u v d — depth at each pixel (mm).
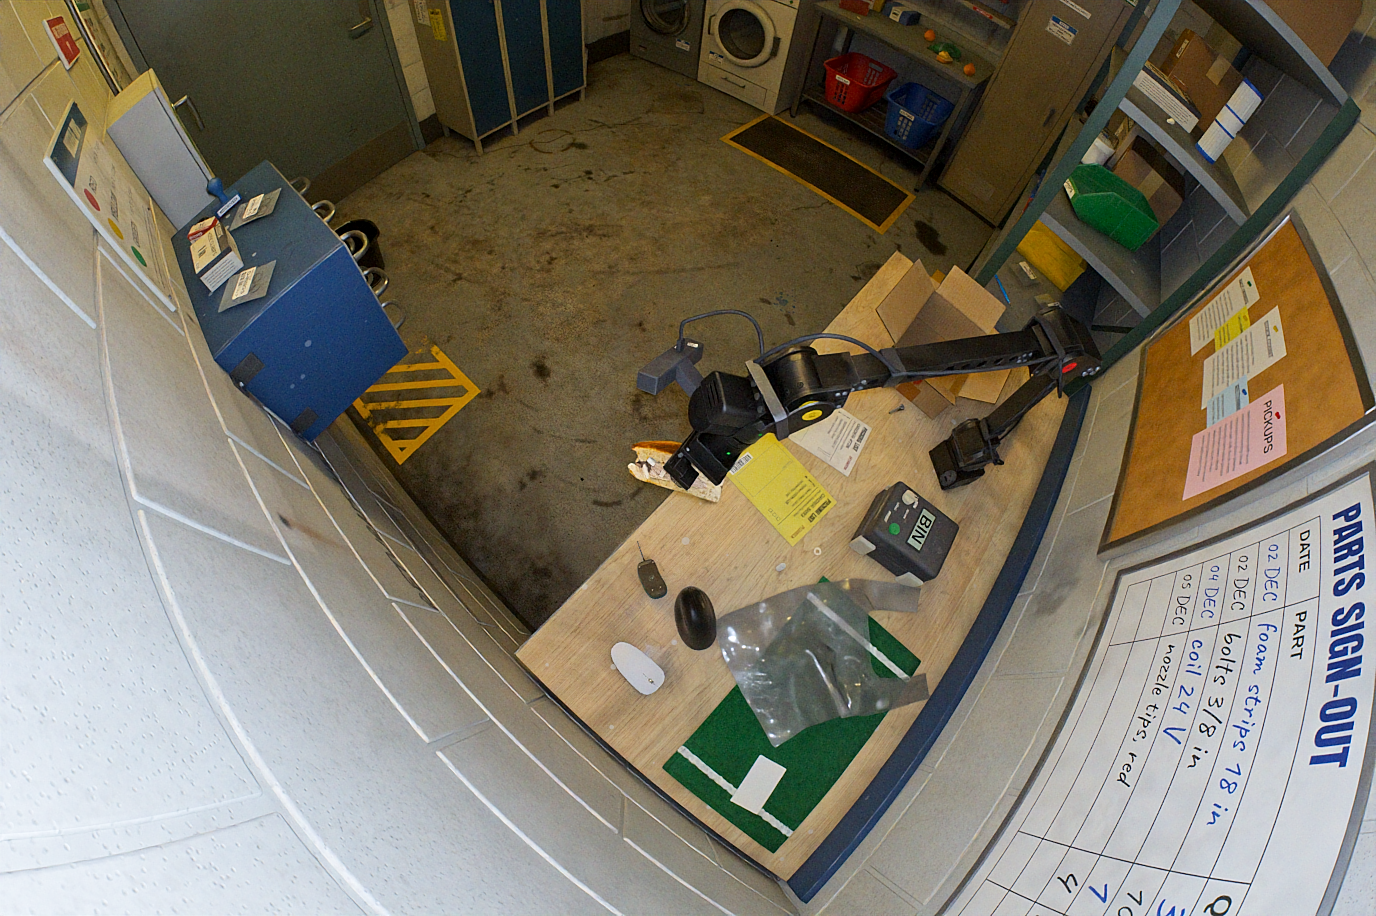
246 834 116
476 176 2603
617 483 1933
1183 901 147
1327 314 259
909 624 921
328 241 617
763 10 2340
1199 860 164
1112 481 764
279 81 1646
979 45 2129
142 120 496
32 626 77
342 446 1133
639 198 2556
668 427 2034
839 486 1029
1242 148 585
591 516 1878
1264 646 238
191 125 1403
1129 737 361
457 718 436
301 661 271
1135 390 844
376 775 239
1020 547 950
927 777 690
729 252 2427
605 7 2832
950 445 997
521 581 1769
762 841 748
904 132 2594
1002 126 2166
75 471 149
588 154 2706
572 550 1825
